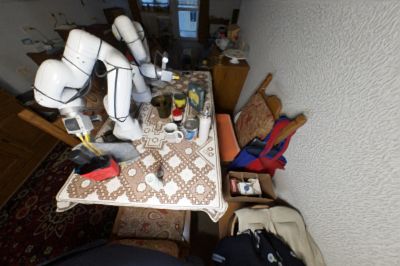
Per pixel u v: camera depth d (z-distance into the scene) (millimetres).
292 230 539
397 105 320
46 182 1218
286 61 771
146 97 927
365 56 389
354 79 419
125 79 406
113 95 421
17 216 1023
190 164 633
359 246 381
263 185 730
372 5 371
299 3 667
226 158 913
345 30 447
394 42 326
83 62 373
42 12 1565
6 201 1093
